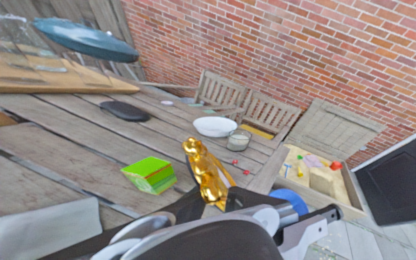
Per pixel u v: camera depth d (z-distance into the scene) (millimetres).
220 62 1356
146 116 353
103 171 214
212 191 94
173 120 420
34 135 225
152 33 1379
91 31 863
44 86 309
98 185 195
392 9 809
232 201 98
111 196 188
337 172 1360
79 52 895
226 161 341
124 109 336
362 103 1196
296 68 1178
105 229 158
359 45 957
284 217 62
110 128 299
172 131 369
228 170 314
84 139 251
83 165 211
